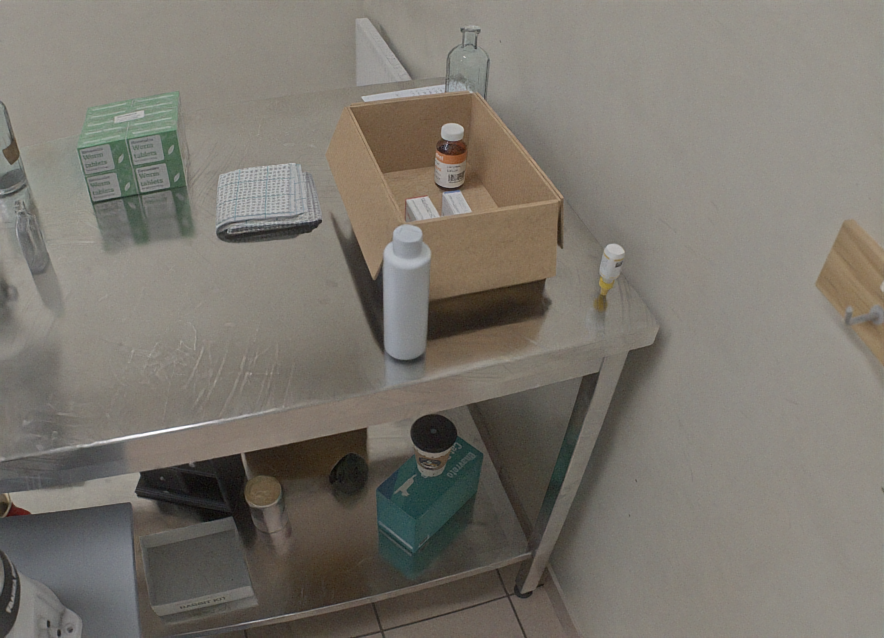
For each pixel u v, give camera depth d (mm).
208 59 2155
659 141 832
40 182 1077
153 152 1008
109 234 973
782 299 666
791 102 593
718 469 823
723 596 833
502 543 1346
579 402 1022
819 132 566
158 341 821
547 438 1379
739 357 754
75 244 954
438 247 813
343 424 847
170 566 1260
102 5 1895
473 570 1303
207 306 870
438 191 1064
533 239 847
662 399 937
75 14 1879
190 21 2043
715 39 679
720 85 692
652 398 963
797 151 601
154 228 985
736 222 719
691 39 719
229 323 849
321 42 2248
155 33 2027
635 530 1067
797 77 576
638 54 829
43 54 1923
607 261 864
